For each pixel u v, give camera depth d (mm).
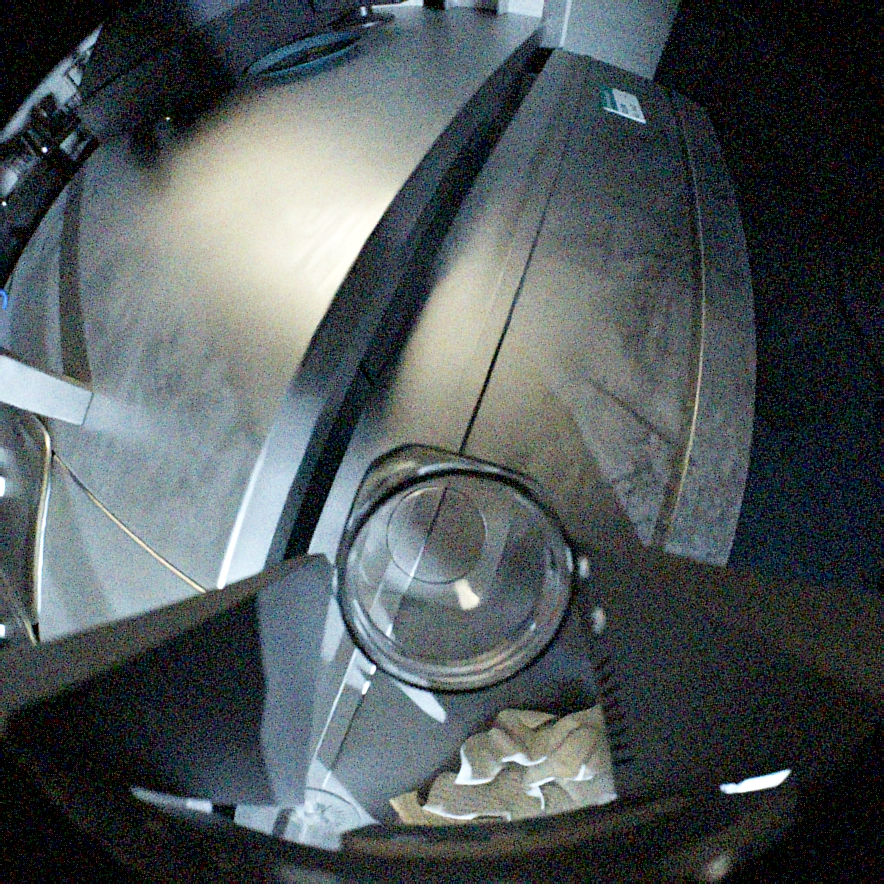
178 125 217
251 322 158
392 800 147
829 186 970
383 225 169
